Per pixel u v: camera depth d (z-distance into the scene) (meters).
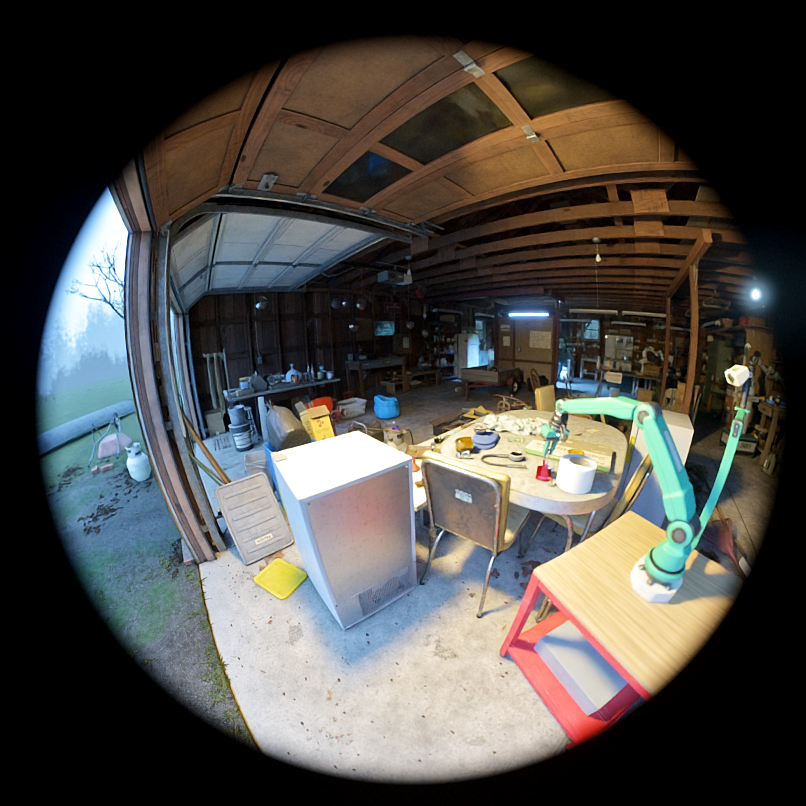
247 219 1.513
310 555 0.912
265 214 1.414
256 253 2.289
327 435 2.115
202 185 0.788
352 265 3.494
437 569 1.403
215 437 3.650
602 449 1.127
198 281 2.357
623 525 0.746
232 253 2.100
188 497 1.250
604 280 3.843
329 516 0.840
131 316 0.827
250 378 3.828
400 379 6.847
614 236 1.964
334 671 0.754
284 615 1.020
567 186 1.336
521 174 1.153
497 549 0.988
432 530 1.431
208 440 3.509
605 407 0.664
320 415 2.064
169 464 1.089
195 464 1.417
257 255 2.300
